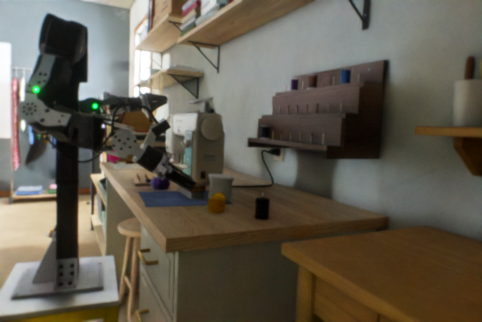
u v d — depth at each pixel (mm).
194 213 906
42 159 4452
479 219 762
